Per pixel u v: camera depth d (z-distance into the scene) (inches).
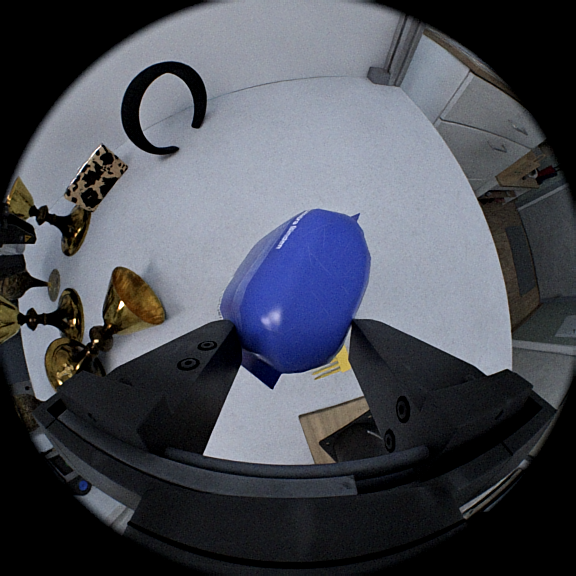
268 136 11.44
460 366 2.11
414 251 10.56
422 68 10.02
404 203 10.81
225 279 10.73
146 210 11.29
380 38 7.10
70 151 8.65
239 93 12.02
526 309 39.95
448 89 9.30
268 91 11.94
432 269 10.45
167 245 11.01
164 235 11.07
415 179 10.94
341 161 11.13
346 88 11.83
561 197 19.45
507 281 41.14
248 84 11.68
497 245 42.15
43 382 10.53
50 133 5.30
